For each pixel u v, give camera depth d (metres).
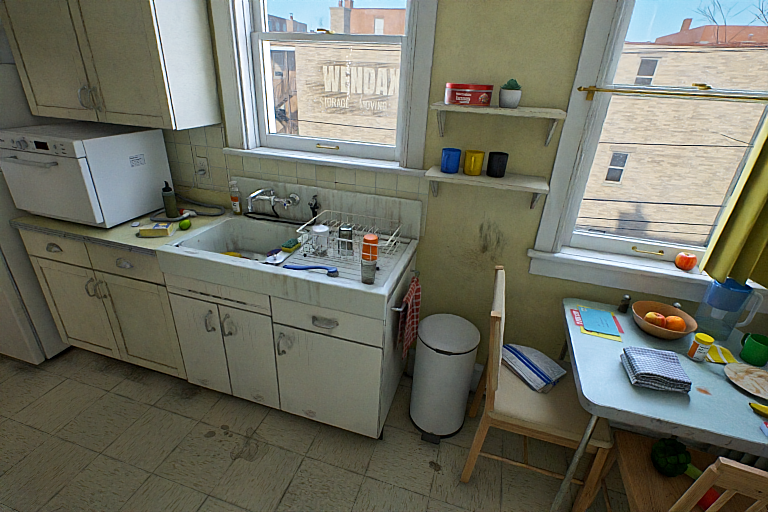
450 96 1.514
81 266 2.008
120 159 1.913
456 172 1.677
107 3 1.628
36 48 1.832
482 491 1.741
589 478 1.540
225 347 1.894
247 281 1.655
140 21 1.616
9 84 1.920
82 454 1.820
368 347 1.617
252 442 1.916
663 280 1.717
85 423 1.974
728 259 1.508
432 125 1.761
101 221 1.875
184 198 2.305
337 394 1.790
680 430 1.199
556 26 1.477
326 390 1.801
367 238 1.671
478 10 1.531
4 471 1.731
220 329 1.851
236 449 1.878
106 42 1.706
